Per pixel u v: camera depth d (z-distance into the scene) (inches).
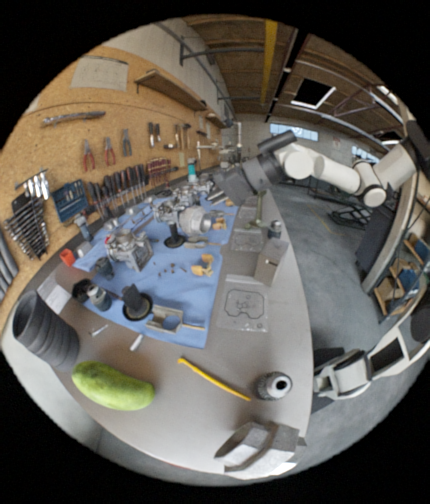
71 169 13.30
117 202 26.48
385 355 5.19
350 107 60.69
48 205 10.87
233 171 13.08
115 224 23.41
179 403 4.82
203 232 17.82
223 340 8.32
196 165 66.43
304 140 181.72
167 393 5.27
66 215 14.82
